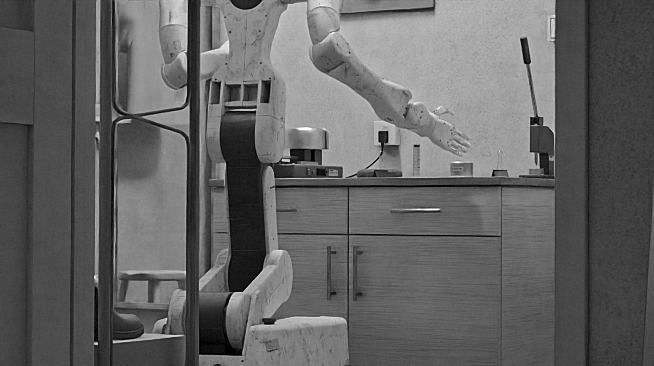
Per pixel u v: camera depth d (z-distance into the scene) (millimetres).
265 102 4827
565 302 2540
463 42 5605
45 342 3017
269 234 4850
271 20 4849
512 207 4928
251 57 4823
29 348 2990
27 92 2981
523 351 4987
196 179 3573
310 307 5190
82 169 3159
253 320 4523
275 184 5256
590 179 2536
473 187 4894
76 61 3147
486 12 5561
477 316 4879
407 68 5718
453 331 4921
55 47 3046
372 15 5797
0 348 2936
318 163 5569
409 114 4805
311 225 5193
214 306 4512
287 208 5195
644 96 2492
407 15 5722
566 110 2545
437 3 5661
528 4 5479
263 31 4828
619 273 2508
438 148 5648
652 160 2484
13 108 2949
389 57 5757
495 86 5538
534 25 5466
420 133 4887
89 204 3195
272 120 4772
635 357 2492
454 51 5623
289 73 5977
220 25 6144
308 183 5190
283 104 4872
